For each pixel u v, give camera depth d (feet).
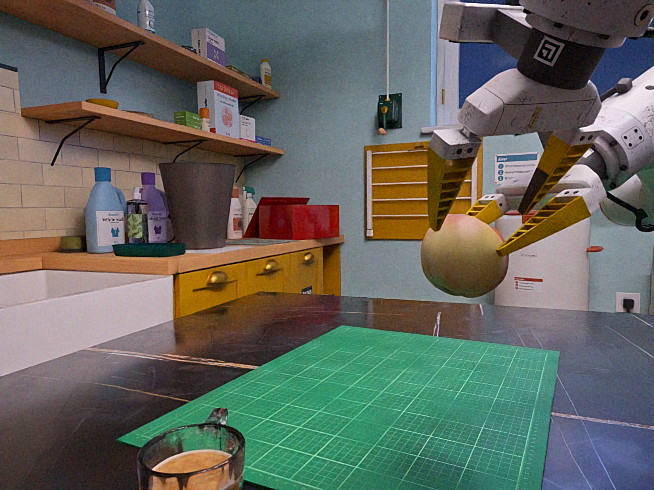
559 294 5.737
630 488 1.510
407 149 7.628
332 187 8.249
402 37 7.591
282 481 1.535
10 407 2.199
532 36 1.047
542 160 1.345
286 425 1.927
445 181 1.147
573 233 5.701
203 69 6.804
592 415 2.023
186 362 2.781
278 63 8.481
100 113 4.915
